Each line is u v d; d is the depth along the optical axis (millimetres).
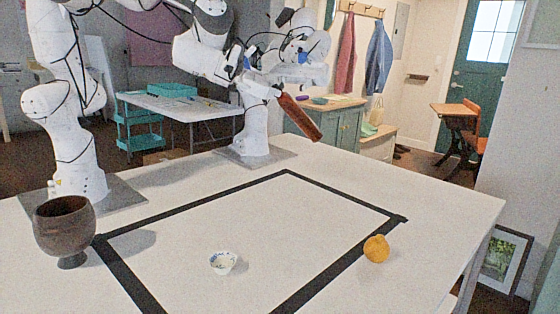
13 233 912
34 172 3059
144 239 925
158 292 741
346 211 1154
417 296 781
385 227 1068
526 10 1621
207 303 720
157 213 1062
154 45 5203
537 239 1790
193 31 897
